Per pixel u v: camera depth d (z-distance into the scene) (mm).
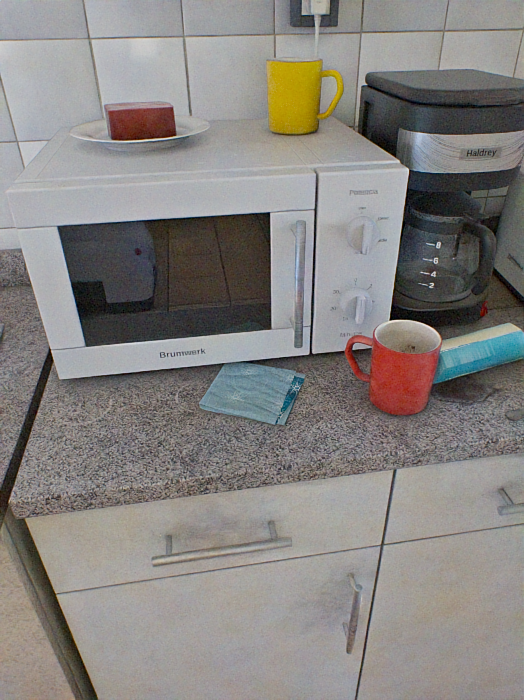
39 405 687
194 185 594
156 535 643
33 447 618
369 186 627
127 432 638
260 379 718
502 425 641
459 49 935
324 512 671
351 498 664
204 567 693
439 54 935
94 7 818
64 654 766
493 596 855
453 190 716
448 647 927
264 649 831
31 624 684
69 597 682
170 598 718
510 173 718
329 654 873
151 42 855
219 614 758
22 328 887
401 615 841
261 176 602
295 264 624
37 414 669
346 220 646
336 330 733
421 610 842
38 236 597
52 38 832
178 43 862
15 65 843
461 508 712
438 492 685
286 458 598
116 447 617
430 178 707
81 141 759
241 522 655
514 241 906
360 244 642
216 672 846
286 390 696
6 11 803
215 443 620
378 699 997
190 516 634
